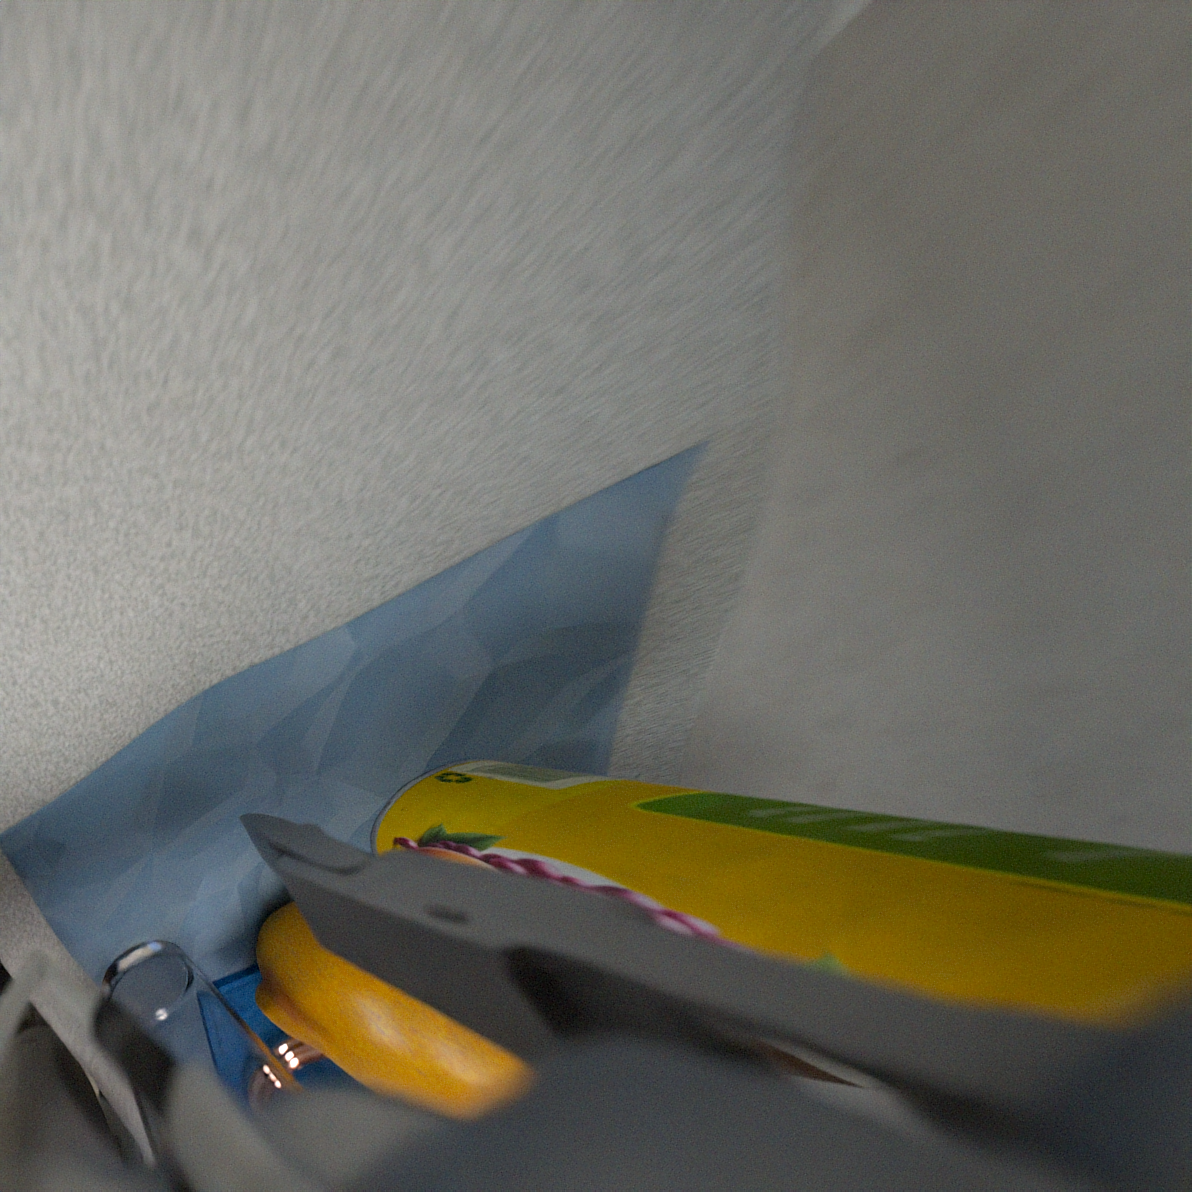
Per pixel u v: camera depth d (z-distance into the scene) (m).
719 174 0.126
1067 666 0.189
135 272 0.099
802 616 0.203
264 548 0.129
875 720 0.210
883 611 0.196
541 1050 0.069
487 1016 0.072
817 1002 0.056
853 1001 0.056
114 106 0.092
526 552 0.153
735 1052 0.069
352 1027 0.148
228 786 0.163
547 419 0.138
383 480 0.131
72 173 0.092
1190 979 0.114
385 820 0.188
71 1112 0.198
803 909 0.130
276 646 0.144
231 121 0.097
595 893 0.072
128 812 0.154
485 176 0.113
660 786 0.158
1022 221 0.165
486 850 0.163
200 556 0.124
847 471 0.186
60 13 0.088
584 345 0.132
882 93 0.169
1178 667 0.184
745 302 0.139
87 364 0.101
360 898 0.079
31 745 0.133
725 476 0.158
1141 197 0.160
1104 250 0.163
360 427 0.124
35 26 0.087
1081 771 0.199
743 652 0.214
